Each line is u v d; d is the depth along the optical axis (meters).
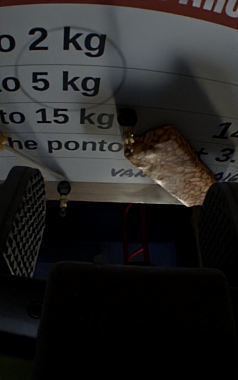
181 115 0.190
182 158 0.213
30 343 0.053
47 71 0.149
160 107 0.182
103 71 0.153
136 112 0.186
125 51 0.140
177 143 0.196
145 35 0.131
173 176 0.236
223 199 0.107
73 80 0.157
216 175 0.266
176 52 0.141
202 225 0.130
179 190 0.259
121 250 3.218
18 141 0.205
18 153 0.205
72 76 0.155
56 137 0.205
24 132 0.196
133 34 0.130
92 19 0.120
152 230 3.001
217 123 0.197
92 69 0.151
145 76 0.158
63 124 0.193
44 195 0.128
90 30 0.126
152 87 0.166
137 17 0.120
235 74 0.154
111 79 0.159
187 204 0.288
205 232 0.124
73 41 0.132
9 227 0.086
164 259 3.257
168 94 0.172
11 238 0.086
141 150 0.203
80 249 3.136
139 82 0.162
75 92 0.166
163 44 0.136
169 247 3.340
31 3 0.107
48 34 0.126
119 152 0.227
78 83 0.160
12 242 0.086
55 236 3.041
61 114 0.183
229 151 0.230
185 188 0.256
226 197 0.104
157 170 0.226
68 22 0.121
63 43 0.132
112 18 0.120
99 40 0.133
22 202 0.097
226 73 0.154
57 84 0.159
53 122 0.190
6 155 0.219
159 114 0.189
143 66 0.151
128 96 0.172
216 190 0.114
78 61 0.145
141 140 0.204
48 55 0.139
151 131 0.201
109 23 0.123
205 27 0.125
